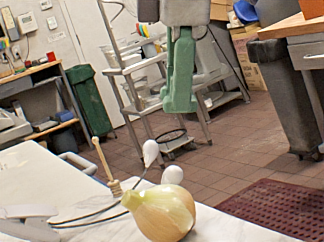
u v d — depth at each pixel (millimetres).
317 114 2286
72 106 5186
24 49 5032
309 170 2693
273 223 2202
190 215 563
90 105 4852
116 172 3829
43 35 5152
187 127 4522
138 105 3548
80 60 5291
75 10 5359
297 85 2737
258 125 3873
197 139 4053
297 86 2736
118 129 5316
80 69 4824
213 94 4922
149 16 512
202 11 490
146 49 3663
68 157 1404
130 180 860
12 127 1795
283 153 3102
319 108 2284
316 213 2147
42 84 5068
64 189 1023
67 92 5184
